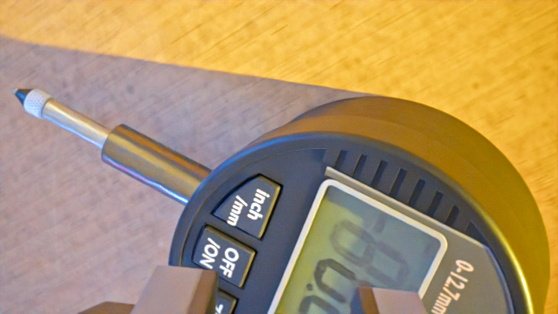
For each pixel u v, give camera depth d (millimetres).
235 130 174
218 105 174
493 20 150
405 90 159
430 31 155
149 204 186
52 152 191
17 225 201
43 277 202
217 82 172
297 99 167
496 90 153
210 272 102
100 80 182
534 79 151
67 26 181
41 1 181
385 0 156
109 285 196
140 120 181
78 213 193
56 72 185
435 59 156
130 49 177
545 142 153
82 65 182
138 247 190
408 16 155
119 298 196
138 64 177
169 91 177
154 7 172
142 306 88
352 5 158
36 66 186
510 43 150
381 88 161
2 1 185
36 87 188
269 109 170
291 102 168
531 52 150
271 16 164
